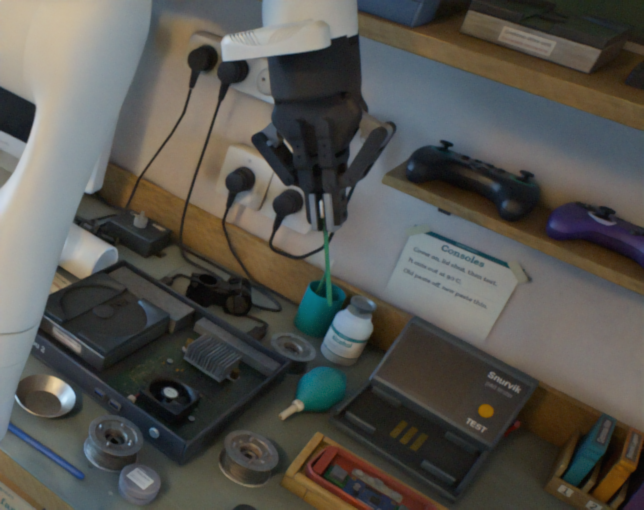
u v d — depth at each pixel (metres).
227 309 1.171
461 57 0.744
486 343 1.095
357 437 0.973
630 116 0.673
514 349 1.072
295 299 1.235
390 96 1.067
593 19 0.817
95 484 0.853
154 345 1.069
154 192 1.347
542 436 1.055
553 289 1.015
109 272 1.169
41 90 0.427
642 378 0.981
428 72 1.026
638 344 0.972
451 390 1.010
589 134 0.933
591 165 0.942
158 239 1.277
